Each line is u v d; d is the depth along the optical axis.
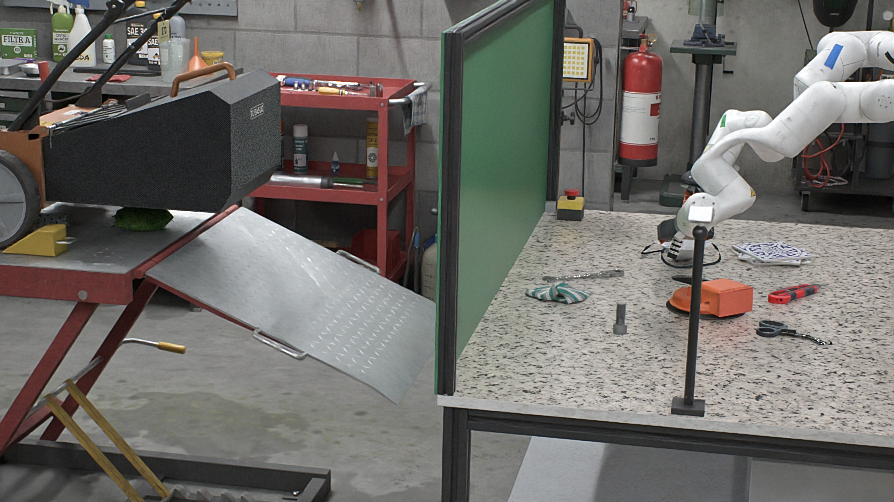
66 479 3.996
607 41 5.440
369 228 5.808
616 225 4.007
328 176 5.356
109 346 4.011
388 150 5.712
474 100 2.884
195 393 4.653
